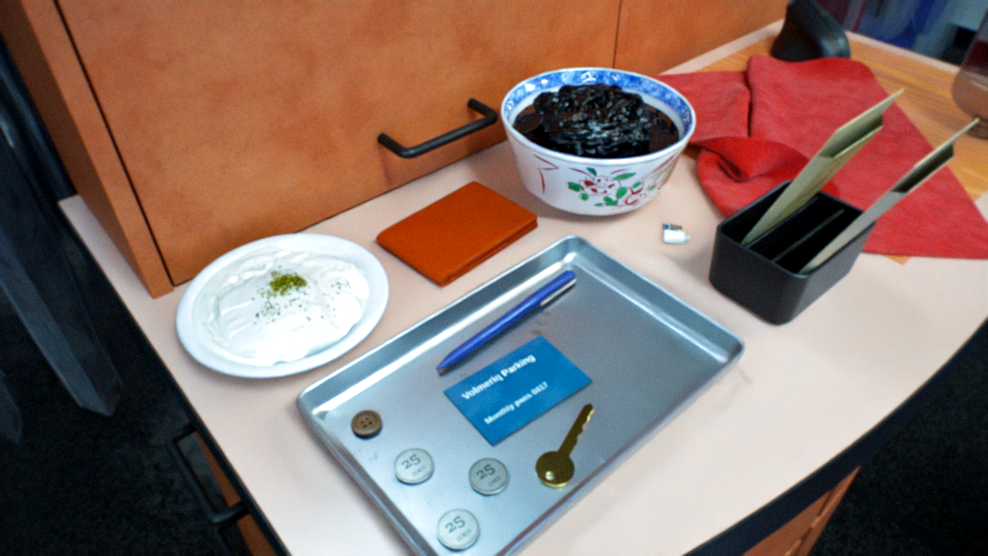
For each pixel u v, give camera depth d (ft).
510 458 1.417
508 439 1.452
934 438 5.203
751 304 1.725
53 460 5.054
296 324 1.553
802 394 1.554
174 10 1.463
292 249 1.827
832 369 1.609
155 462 5.042
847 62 2.717
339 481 1.389
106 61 1.428
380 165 2.047
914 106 2.553
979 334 1.793
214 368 1.502
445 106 2.097
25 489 4.877
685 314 1.676
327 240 1.830
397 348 1.600
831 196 1.815
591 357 1.623
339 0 1.697
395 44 1.868
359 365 1.543
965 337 1.685
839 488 2.438
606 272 1.824
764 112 2.393
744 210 1.772
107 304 6.276
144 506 4.780
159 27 1.461
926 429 5.264
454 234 1.925
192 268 1.807
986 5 9.934
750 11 2.958
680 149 1.884
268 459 1.427
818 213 1.860
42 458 5.066
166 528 4.659
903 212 2.049
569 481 1.371
